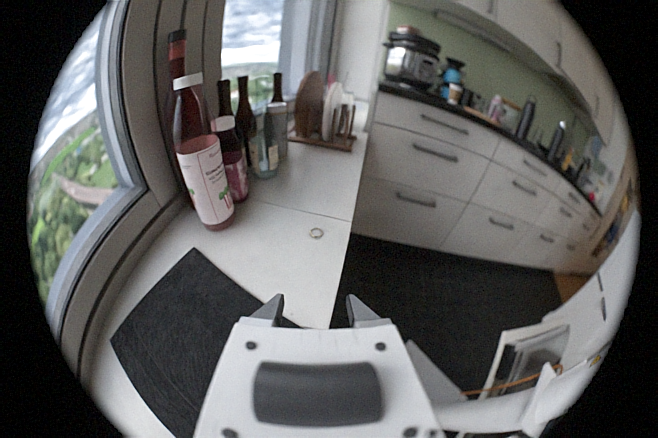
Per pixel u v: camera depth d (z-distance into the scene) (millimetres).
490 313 839
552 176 560
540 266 970
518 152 586
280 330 95
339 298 919
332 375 58
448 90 753
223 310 197
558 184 563
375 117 694
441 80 875
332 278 260
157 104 194
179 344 144
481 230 912
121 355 84
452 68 676
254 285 236
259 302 215
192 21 154
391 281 1018
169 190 276
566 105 549
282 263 269
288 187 405
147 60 124
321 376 57
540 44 287
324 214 355
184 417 71
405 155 767
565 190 554
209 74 275
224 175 261
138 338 121
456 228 946
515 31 344
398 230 1044
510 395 131
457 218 904
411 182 842
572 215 605
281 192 390
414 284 1010
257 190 387
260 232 306
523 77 673
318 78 523
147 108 172
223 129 255
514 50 536
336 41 1049
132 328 126
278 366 61
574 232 659
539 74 568
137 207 204
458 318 838
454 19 578
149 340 128
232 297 213
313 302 230
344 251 298
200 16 161
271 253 279
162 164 244
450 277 1053
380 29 956
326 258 285
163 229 272
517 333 348
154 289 185
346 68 1220
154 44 119
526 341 297
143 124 176
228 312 196
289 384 51
